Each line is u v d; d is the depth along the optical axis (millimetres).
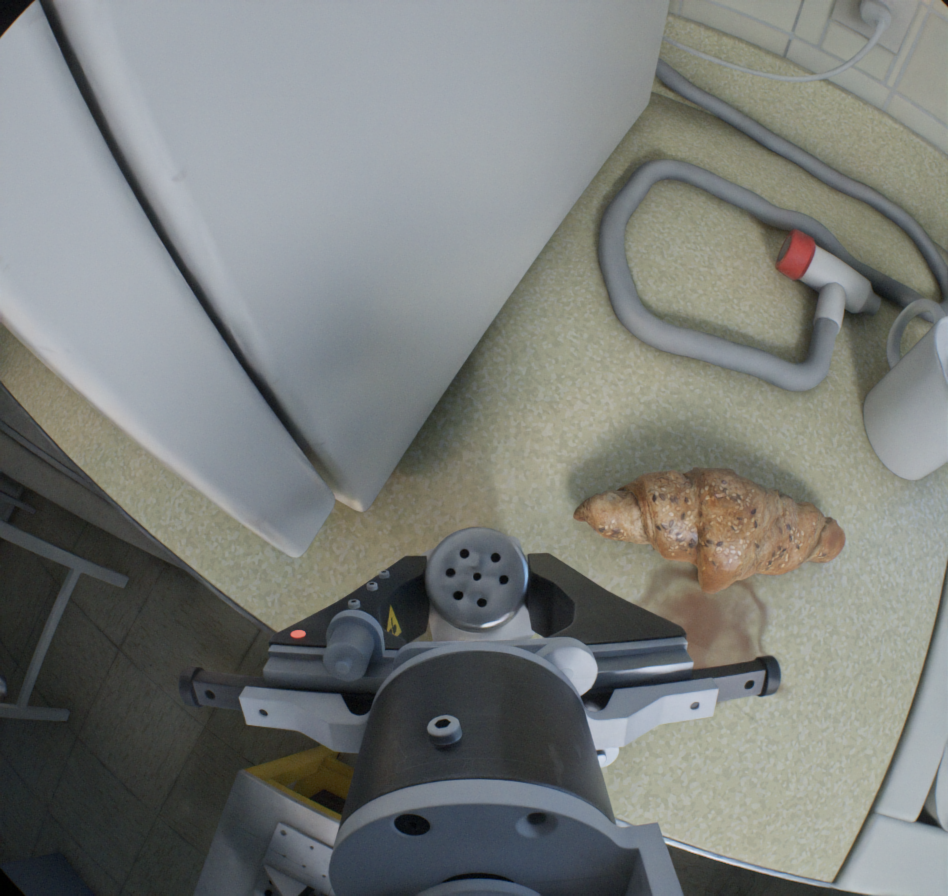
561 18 207
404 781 85
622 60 318
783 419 343
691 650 289
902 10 255
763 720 271
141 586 1192
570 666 133
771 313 377
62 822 918
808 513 283
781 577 304
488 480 328
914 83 314
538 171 290
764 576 304
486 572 213
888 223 429
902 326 335
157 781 1005
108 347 102
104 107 73
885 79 334
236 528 317
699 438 338
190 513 320
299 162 127
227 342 160
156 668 1116
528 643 137
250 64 93
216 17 76
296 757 845
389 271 203
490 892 75
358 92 131
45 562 1203
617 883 82
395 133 158
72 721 1041
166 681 1106
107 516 839
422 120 166
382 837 78
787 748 263
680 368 357
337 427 225
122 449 337
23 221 67
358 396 230
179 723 1068
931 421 272
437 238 224
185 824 968
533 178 289
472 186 228
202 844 951
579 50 246
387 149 159
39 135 60
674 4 396
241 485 181
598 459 333
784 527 275
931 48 269
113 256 92
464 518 320
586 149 350
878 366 362
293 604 300
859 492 323
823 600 297
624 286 360
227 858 579
